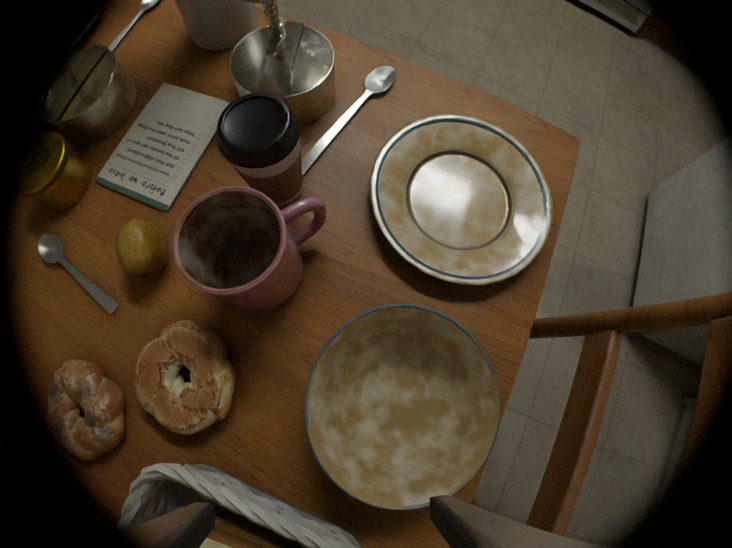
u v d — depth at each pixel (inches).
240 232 12.01
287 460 10.72
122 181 12.89
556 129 15.59
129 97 13.73
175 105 14.12
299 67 13.08
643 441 39.15
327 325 12.11
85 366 10.23
